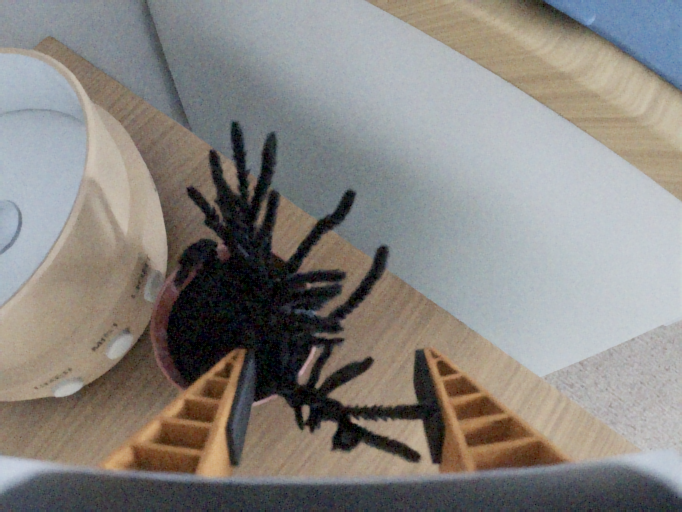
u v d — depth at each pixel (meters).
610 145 0.188
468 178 0.282
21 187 0.182
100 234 0.155
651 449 0.942
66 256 0.139
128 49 0.393
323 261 0.228
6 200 0.179
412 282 0.451
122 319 0.175
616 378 0.995
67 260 0.141
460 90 0.231
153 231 0.185
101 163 0.152
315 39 0.268
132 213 0.178
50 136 0.191
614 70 0.175
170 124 0.251
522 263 0.313
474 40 0.192
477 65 0.212
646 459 0.057
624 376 0.997
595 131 0.188
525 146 0.233
